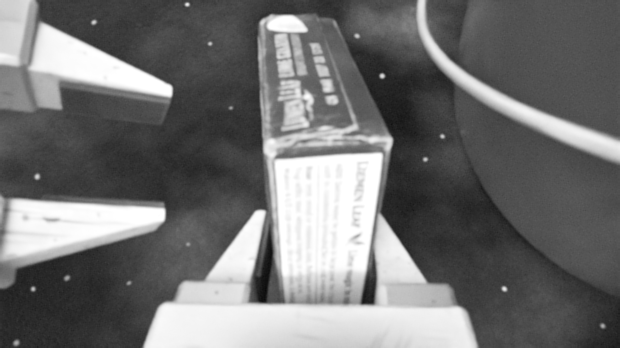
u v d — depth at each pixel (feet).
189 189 0.896
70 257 0.864
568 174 0.465
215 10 1.041
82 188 0.911
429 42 0.410
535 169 0.535
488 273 0.813
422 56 0.971
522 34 0.424
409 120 0.922
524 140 0.522
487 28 0.523
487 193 0.784
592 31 0.316
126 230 0.343
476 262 0.821
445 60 0.364
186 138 0.932
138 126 0.949
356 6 1.018
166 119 0.951
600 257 0.552
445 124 0.915
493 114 0.588
